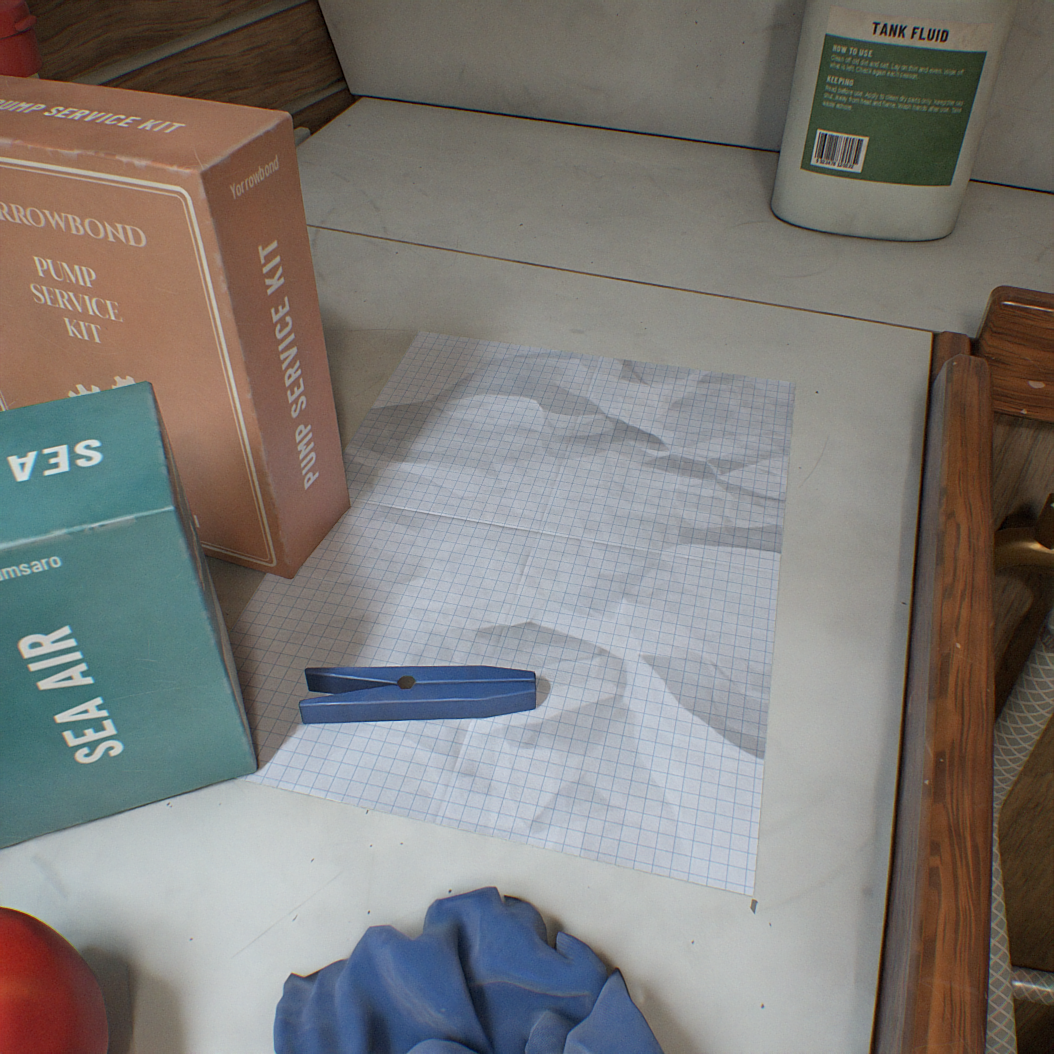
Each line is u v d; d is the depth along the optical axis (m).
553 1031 0.231
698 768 0.299
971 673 0.287
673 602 0.350
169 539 0.231
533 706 0.312
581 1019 0.240
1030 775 0.658
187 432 0.322
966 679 0.285
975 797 0.256
